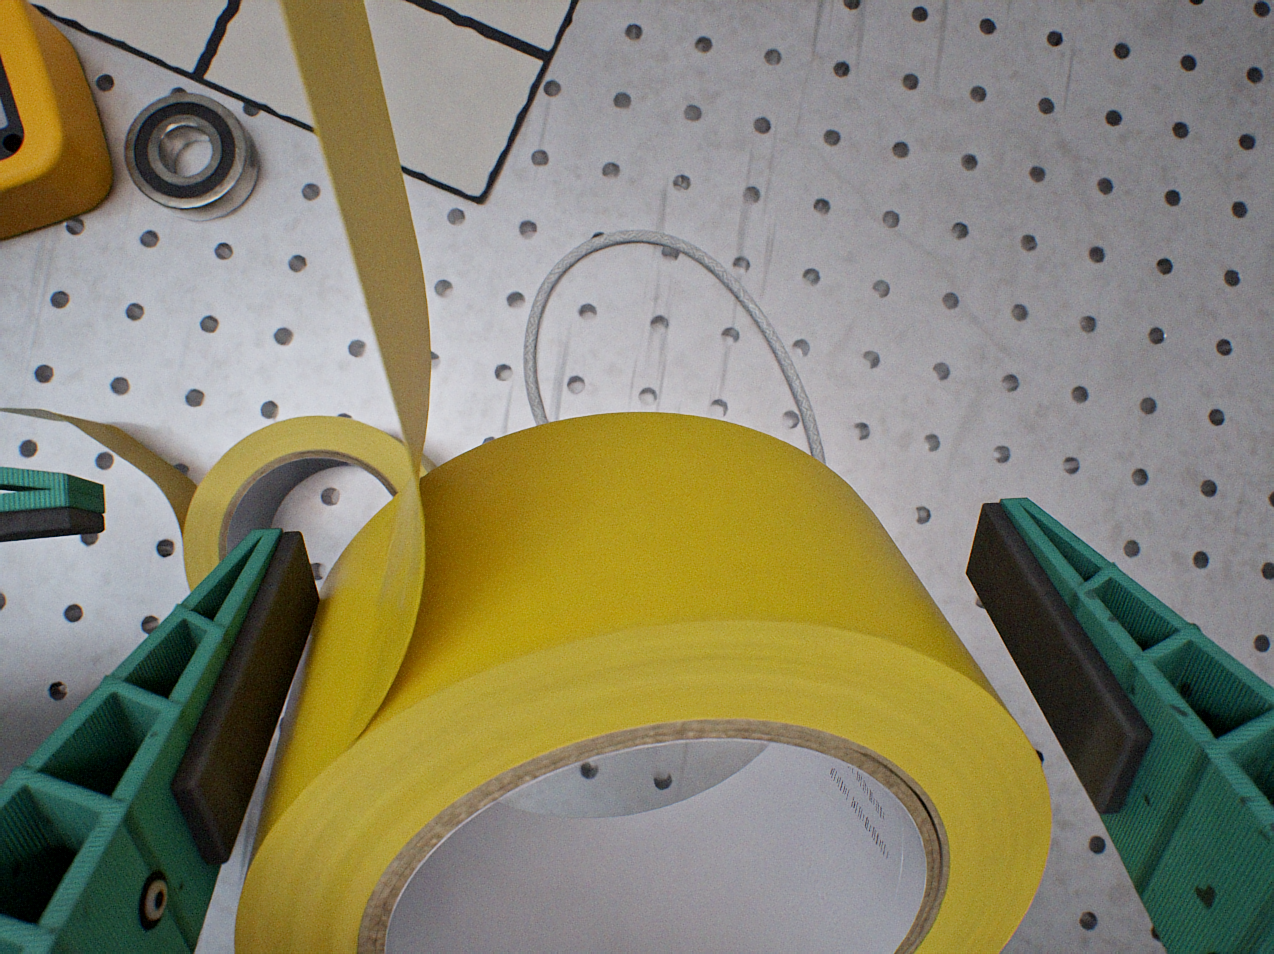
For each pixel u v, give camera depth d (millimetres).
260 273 312
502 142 317
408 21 320
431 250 315
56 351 307
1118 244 327
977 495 319
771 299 320
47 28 295
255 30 317
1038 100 330
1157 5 334
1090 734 78
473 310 314
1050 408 322
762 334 319
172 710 71
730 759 308
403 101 318
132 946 63
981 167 327
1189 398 325
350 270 313
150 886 65
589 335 316
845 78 327
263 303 311
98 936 59
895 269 323
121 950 61
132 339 308
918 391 320
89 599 302
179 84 315
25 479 82
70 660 300
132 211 311
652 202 320
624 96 325
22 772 66
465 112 318
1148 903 74
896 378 320
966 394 321
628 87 323
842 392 319
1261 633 320
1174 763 69
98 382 307
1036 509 96
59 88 287
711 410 328
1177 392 325
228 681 77
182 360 308
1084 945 310
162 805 67
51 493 83
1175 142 331
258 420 308
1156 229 329
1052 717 84
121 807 63
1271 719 68
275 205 314
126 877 62
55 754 67
